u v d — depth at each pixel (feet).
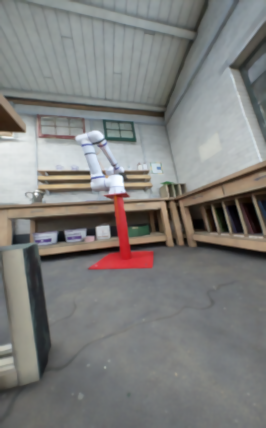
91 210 5.142
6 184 6.745
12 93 7.193
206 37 5.483
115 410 0.795
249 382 0.872
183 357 1.065
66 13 5.184
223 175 5.434
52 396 0.887
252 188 2.801
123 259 4.041
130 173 8.061
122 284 2.449
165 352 1.118
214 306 1.636
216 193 3.699
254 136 4.322
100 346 1.226
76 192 7.342
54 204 4.796
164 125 9.456
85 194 7.417
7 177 6.822
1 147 7.048
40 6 4.973
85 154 4.282
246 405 0.769
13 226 6.295
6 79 6.851
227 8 4.409
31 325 0.980
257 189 2.844
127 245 4.123
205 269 2.817
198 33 5.833
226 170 5.279
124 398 0.846
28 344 0.976
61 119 8.030
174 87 7.986
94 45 6.078
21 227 6.497
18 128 1.200
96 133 3.988
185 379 0.918
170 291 2.067
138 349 1.165
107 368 1.032
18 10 5.003
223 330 1.284
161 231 7.357
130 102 8.668
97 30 5.675
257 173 2.675
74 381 0.963
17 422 0.779
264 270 2.525
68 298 2.120
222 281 2.241
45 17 5.215
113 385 0.919
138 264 3.451
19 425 0.767
